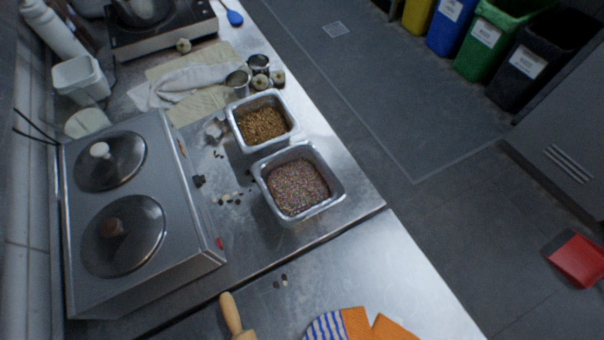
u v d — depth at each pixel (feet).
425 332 1.629
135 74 2.940
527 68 5.246
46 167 2.205
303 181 2.055
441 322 1.650
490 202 5.060
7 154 0.620
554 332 4.010
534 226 4.798
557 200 5.013
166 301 1.788
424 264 1.821
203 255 1.544
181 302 1.781
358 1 8.585
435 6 6.906
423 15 7.029
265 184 2.011
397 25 7.868
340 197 1.865
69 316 1.371
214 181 2.224
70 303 1.401
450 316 1.663
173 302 1.783
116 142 1.866
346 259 1.863
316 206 1.845
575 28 5.294
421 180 5.351
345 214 2.025
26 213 1.818
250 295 1.780
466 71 6.530
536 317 4.116
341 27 7.950
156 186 1.726
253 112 2.480
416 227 4.896
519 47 5.211
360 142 5.887
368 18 8.109
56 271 1.729
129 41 2.896
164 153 1.853
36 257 1.741
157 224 1.563
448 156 5.594
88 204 1.687
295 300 1.752
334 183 1.924
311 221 2.011
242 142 2.146
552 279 4.363
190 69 2.805
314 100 6.572
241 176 2.234
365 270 1.821
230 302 1.654
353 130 6.059
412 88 6.597
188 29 3.026
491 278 4.416
